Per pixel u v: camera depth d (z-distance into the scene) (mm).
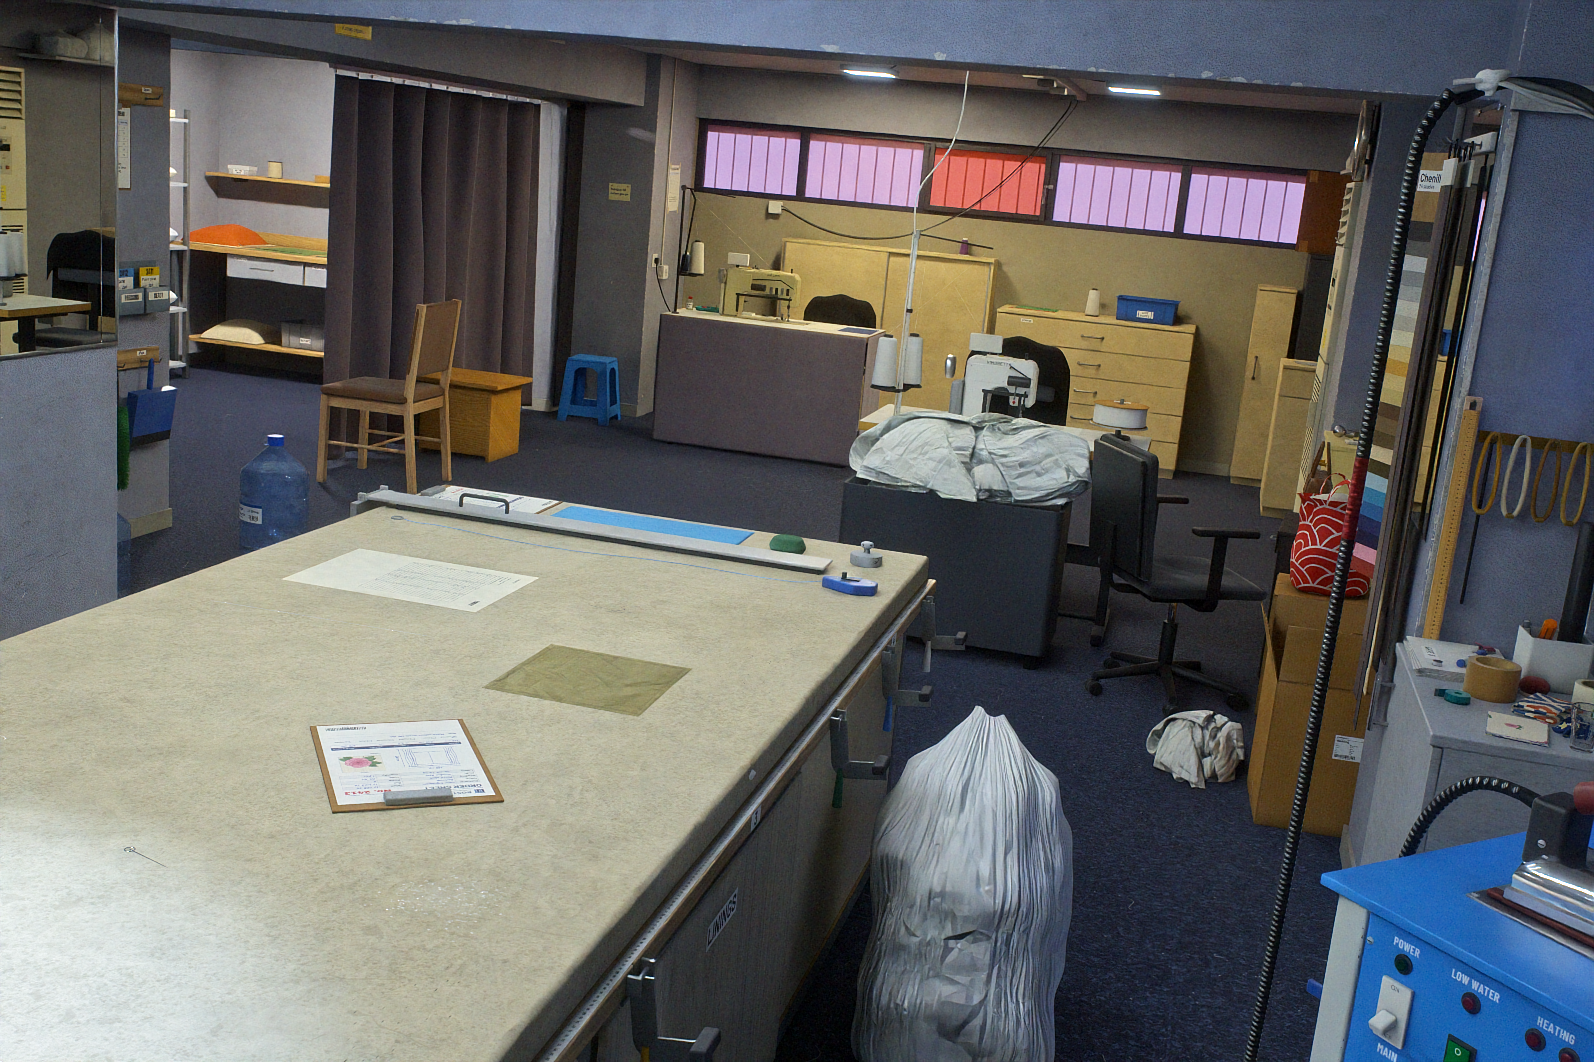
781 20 3995
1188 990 3546
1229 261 10089
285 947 1741
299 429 9061
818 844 3152
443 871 1955
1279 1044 3352
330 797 2130
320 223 10895
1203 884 4106
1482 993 1522
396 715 2463
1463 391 3568
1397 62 3642
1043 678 5711
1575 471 3547
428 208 8729
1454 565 3652
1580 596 3389
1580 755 3006
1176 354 9841
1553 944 1549
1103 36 3800
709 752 2429
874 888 3102
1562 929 1567
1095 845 4289
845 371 9229
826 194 10786
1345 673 4393
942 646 3676
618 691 2662
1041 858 2976
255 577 3131
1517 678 3289
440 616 2988
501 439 8728
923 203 10569
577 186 10283
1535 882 1593
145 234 6287
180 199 10672
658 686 2705
